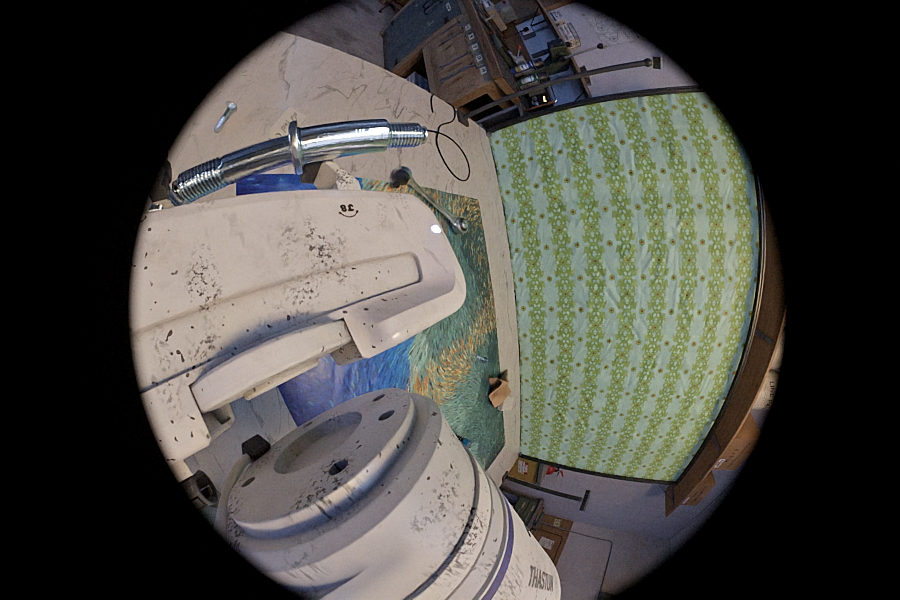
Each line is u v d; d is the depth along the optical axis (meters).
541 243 0.797
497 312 0.791
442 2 0.445
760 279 0.232
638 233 0.546
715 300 0.391
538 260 0.816
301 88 0.187
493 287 0.762
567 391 0.888
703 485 0.540
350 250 0.071
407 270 0.093
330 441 0.064
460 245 0.599
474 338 0.666
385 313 0.066
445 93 0.764
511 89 0.663
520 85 0.722
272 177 0.206
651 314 0.580
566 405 0.900
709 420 0.420
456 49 0.604
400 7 0.723
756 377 0.368
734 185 0.234
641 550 0.895
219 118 0.103
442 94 0.775
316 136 0.061
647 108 0.336
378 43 0.809
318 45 0.165
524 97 0.825
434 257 0.102
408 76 0.989
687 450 0.487
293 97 0.184
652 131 0.368
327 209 0.067
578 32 0.506
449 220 0.557
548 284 0.825
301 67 0.166
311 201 0.062
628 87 0.565
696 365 0.472
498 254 0.794
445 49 0.631
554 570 0.058
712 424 0.408
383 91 0.330
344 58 0.223
